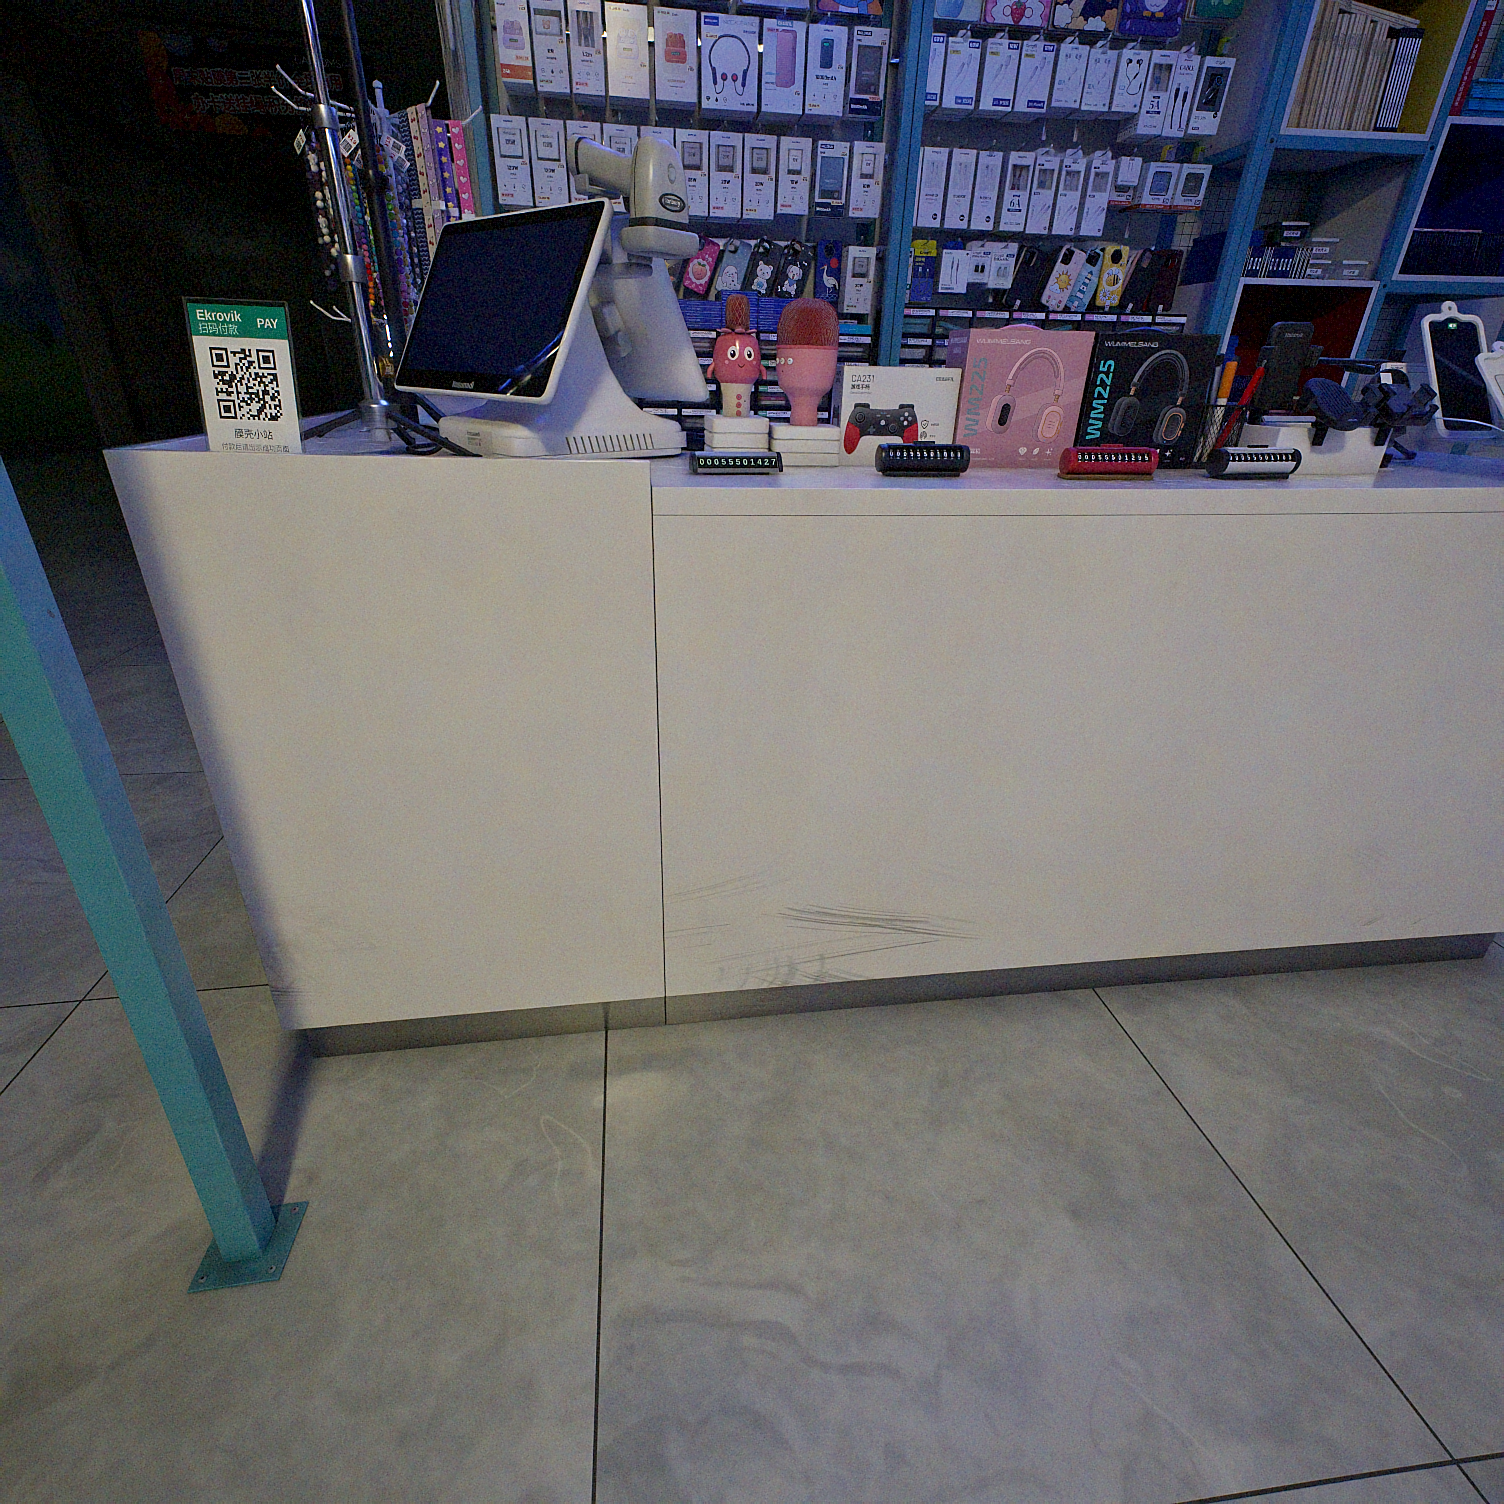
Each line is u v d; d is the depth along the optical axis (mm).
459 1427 773
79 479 6041
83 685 647
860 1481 743
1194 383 1118
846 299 2471
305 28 858
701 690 984
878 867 1141
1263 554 1016
